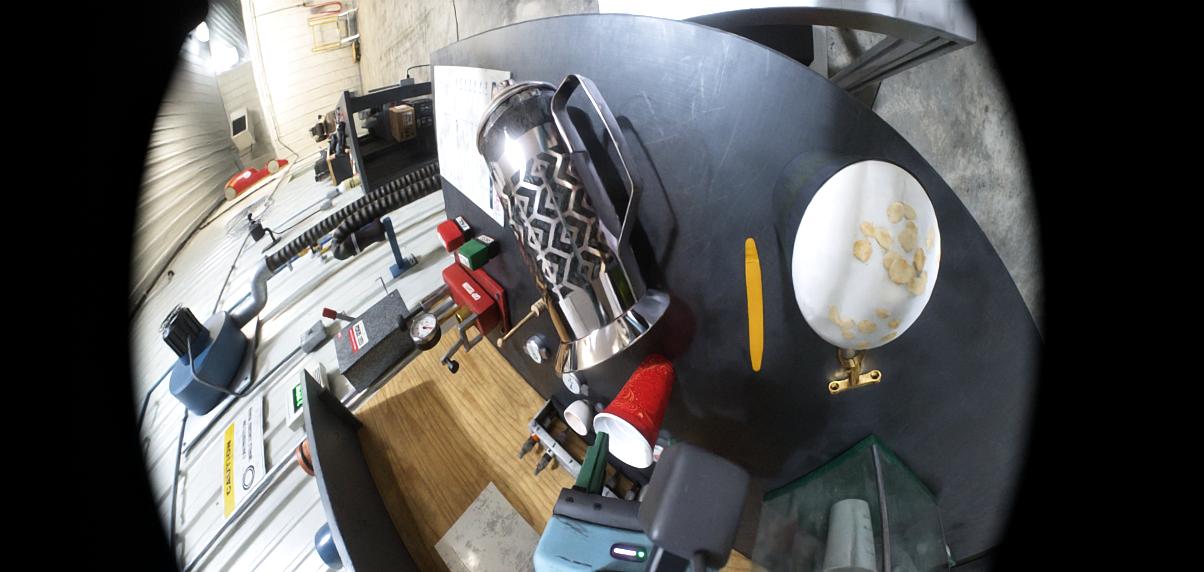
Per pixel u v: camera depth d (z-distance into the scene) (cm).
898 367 10.0
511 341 59.3
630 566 8.1
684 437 33.9
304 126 263.1
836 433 16.5
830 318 6.4
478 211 42.0
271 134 190.6
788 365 18.7
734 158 15.0
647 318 17.8
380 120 226.5
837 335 6.5
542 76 21.1
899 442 10.5
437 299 50.9
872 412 12.8
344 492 24.1
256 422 28.6
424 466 44.5
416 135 177.3
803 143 10.9
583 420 43.6
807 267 6.9
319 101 269.7
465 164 37.5
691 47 12.5
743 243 17.6
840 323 6.0
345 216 76.2
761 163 13.8
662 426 36.1
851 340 6.0
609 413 23.3
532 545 39.8
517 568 36.1
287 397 36.8
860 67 16.1
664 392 26.0
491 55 23.0
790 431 20.9
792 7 10.5
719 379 25.3
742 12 14.4
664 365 28.2
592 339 18.3
